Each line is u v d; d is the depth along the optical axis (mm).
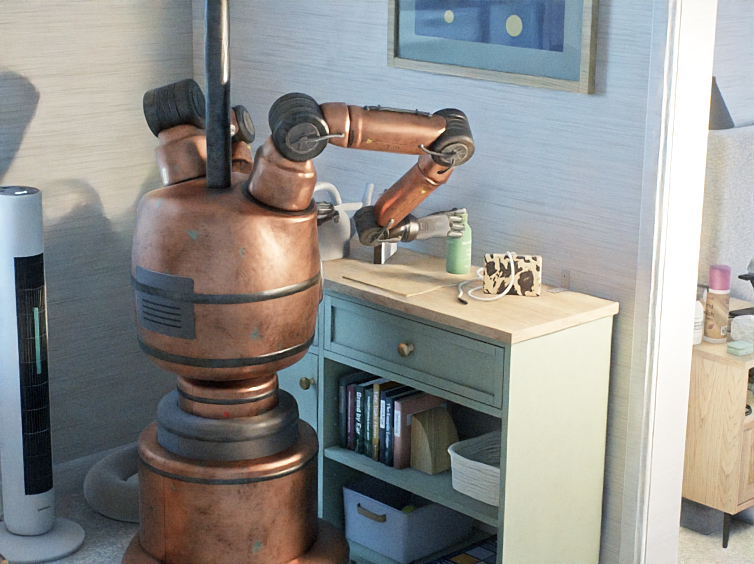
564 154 3344
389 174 3760
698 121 3176
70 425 4219
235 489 3130
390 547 3517
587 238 3336
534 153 3406
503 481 3153
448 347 3216
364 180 3830
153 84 4187
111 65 4080
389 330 3342
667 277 3210
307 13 3882
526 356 3113
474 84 3503
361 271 3503
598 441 3351
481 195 3546
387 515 3500
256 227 3020
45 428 3811
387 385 3469
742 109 4622
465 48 3486
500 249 3531
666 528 3403
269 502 3165
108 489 4014
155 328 3092
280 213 3053
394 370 3341
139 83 4154
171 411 3219
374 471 3454
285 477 3177
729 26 4487
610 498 3413
